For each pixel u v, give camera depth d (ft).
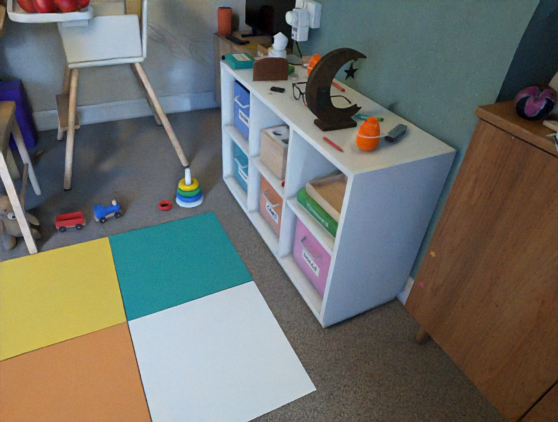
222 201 6.038
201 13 7.717
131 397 3.520
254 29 7.725
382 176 3.178
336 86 4.546
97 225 5.427
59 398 3.469
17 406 3.407
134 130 7.800
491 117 2.629
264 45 6.355
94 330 4.062
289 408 3.543
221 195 6.166
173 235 5.319
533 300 2.660
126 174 6.501
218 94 8.484
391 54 3.962
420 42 3.598
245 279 4.744
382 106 4.248
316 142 3.417
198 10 7.661
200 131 7.935
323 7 4.807
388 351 4.075
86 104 7.724
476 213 2.941
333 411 3.540
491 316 3.009
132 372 3.717
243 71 4.853
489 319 3.032
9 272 4.622
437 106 3.589
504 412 3.099
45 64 7.011
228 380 3.710
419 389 3.748
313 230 3.847
